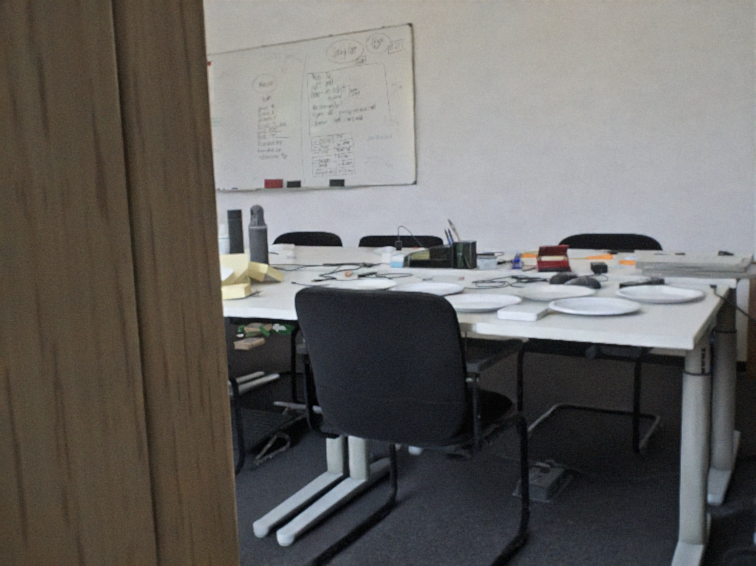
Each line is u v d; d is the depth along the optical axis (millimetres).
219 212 5841
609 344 2872
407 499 2592
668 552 2173
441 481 2735
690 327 1693
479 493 2620
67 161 95
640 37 4084
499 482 2708
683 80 4003
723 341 2559
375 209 5105
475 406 1857
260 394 3940
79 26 96
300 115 5294
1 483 89
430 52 4736
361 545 2277
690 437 2074
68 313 96
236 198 5731
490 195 4660
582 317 1852
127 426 105
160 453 113
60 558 97
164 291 113
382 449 3079
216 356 123
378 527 2391
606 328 1713
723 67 3896
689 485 2093
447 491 2646
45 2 91
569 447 3028
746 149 3894
